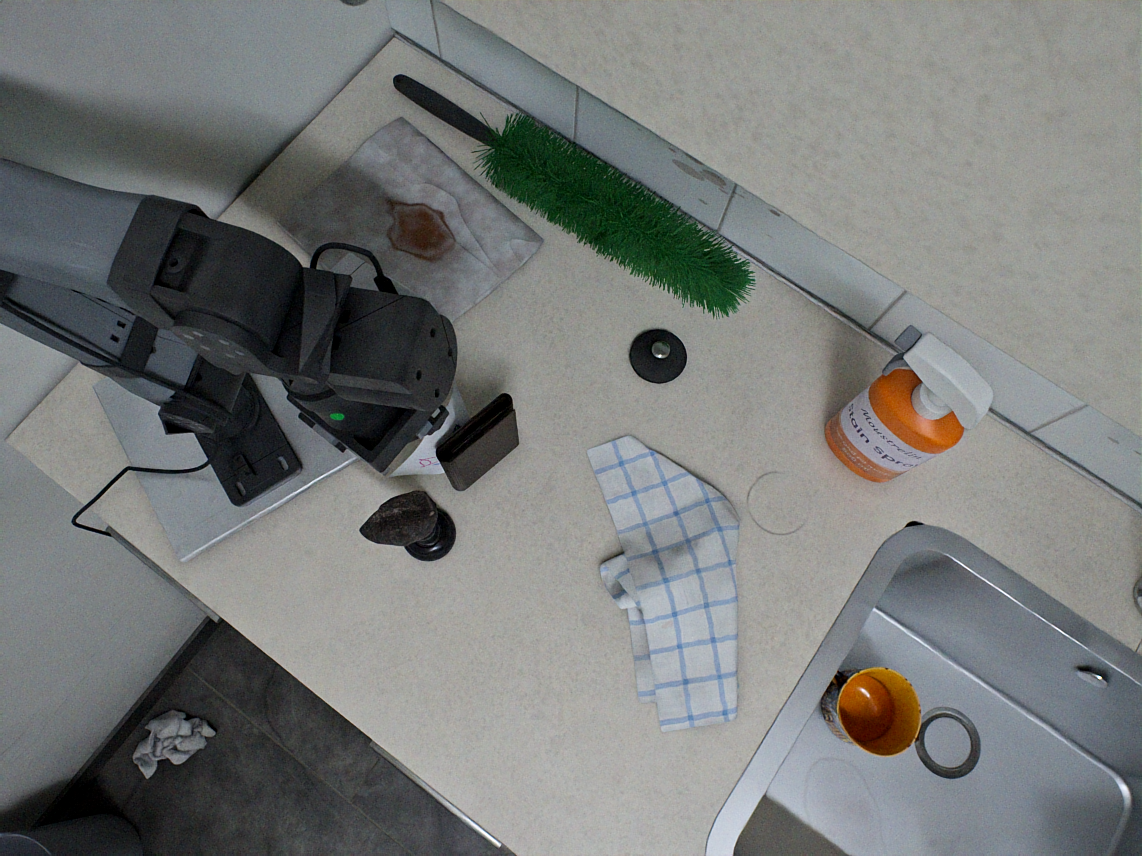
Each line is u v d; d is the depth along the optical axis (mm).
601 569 790
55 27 624
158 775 1551
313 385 468
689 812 735
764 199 275
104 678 1354
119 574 1195
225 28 764
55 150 686
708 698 754
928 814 978
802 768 989
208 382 683
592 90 284
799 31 209
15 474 879
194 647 1588
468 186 907
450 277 873
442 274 874
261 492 787
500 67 901
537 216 907
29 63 623
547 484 819
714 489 807
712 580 767
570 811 733
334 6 872
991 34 178
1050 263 220
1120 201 192
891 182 232
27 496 917
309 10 843
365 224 890
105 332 602
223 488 788
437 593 786
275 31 820
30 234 412
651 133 831
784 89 228
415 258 879
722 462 831
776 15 209
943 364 626
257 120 875
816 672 772
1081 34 166
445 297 867
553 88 872
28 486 909
